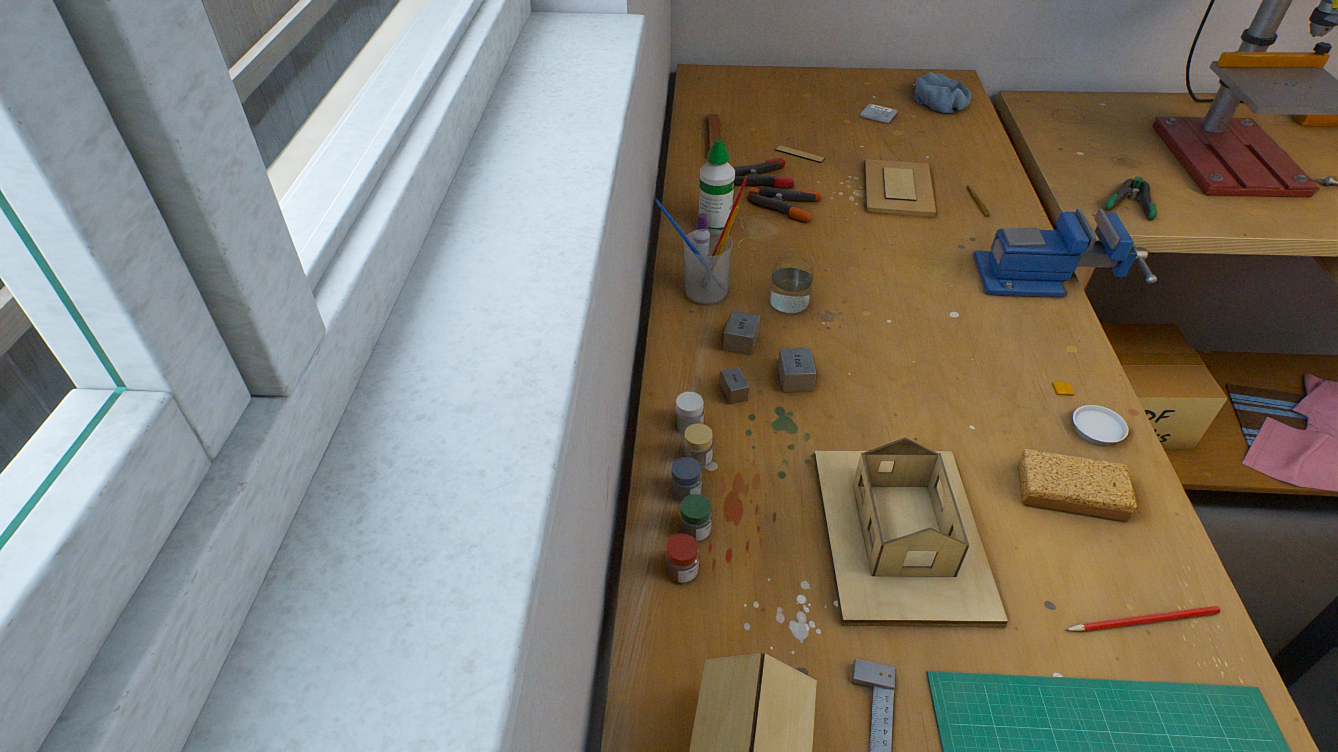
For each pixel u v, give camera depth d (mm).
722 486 956
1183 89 1809
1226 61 1475
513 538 395
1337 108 1371
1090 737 749
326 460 430
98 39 280
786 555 889
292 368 394
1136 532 913
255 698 340
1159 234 1413
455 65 665
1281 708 774
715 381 1082
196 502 351
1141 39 1742
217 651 343
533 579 381
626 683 786
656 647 812
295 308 395
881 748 741
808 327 1161
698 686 784
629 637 820
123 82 290
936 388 1074
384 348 493
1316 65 1473
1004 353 1122
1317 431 1997
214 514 346
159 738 309
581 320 513
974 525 903
